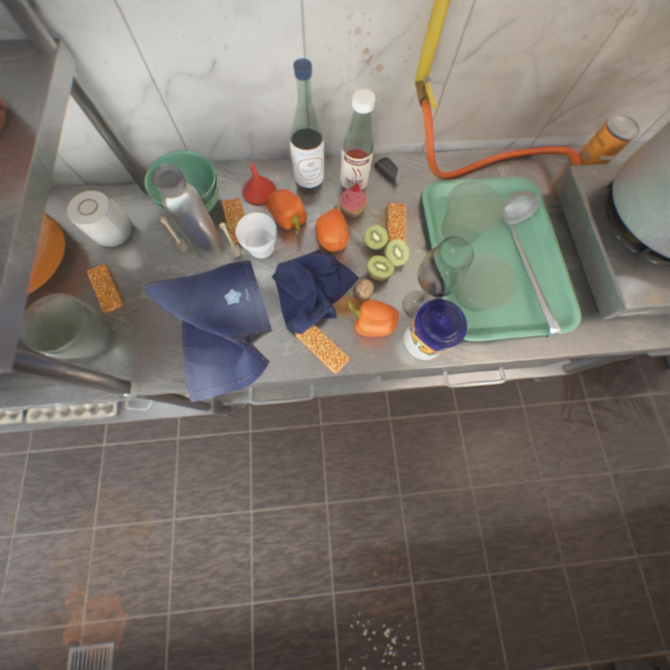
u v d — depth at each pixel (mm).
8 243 449
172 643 1182
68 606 1206
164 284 712
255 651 1182
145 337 703
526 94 765
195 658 1171
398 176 837
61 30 573
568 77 735
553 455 1417
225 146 825
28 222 478
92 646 1172
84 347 753
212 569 1254
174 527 1292
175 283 723
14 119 515
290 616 1217
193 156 753
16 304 449
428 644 1204
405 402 1467
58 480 1330
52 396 718
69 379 546
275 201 734
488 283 765
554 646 1213
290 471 1367
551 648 1211
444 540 1307
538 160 884
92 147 794
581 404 1489
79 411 1202
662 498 1379
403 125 814
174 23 578
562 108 808
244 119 761
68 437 1381
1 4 533
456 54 669
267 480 1354
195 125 764
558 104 797
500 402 1479
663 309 692
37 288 793
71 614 1199
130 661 1163
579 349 725
